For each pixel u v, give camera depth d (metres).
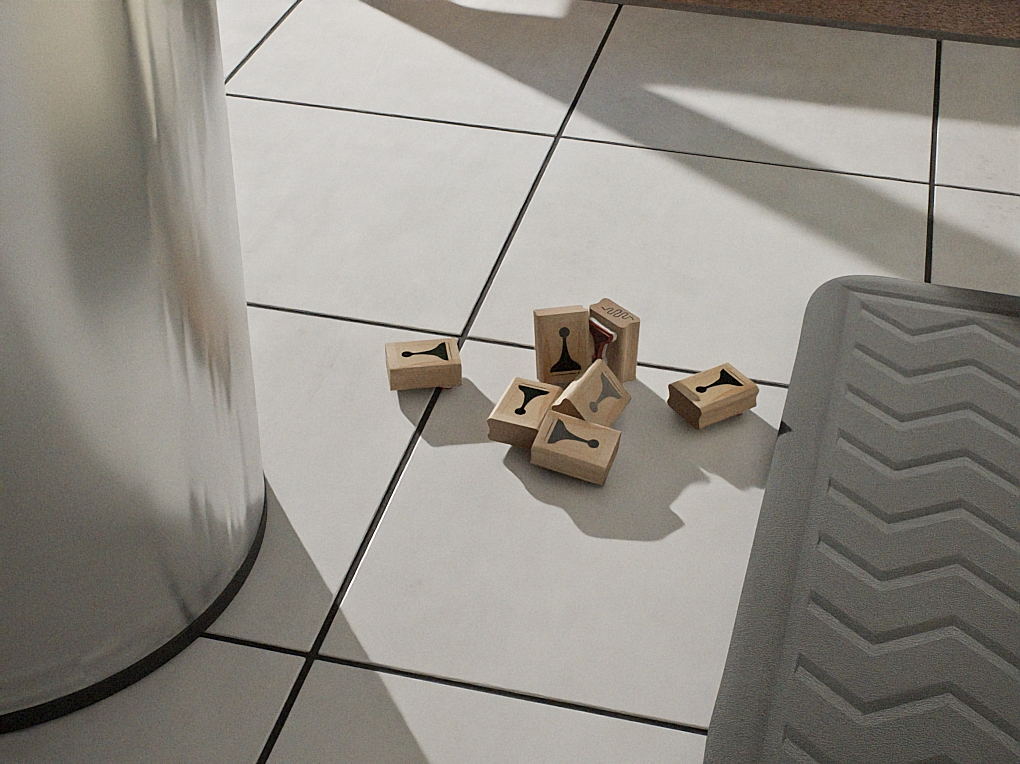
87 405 0.762
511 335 1.166
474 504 1.009
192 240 0.788
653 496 1.018
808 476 1.020
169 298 0.782
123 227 0.734
